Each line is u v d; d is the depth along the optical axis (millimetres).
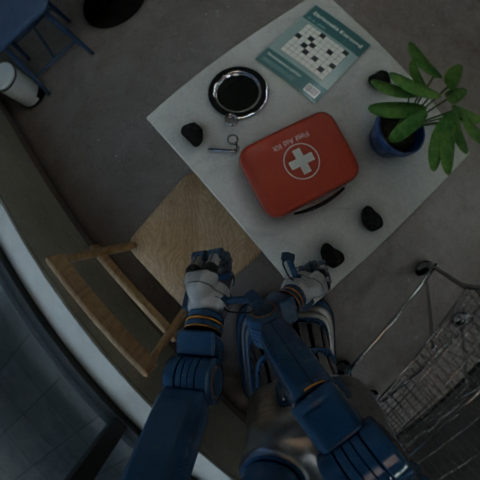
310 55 710
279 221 751
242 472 595
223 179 752
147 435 297
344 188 673
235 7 1407
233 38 1424
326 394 340
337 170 656
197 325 430
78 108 1500
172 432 299
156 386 1113
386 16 1357
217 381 384
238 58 726
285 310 566
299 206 672
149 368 682
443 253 1440
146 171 1503
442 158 456
